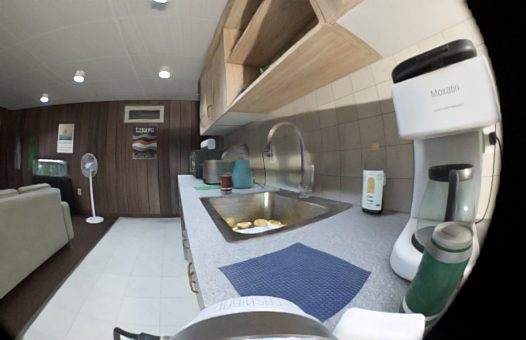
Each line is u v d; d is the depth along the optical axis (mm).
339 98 585
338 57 419
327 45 372
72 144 2610
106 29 1105
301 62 487
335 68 490
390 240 199
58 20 767
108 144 2816
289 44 842
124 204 2775
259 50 954
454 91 55
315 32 330
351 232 303
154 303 837
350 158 539
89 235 1740
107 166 2771
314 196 721
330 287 154
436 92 85
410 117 133
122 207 2758
